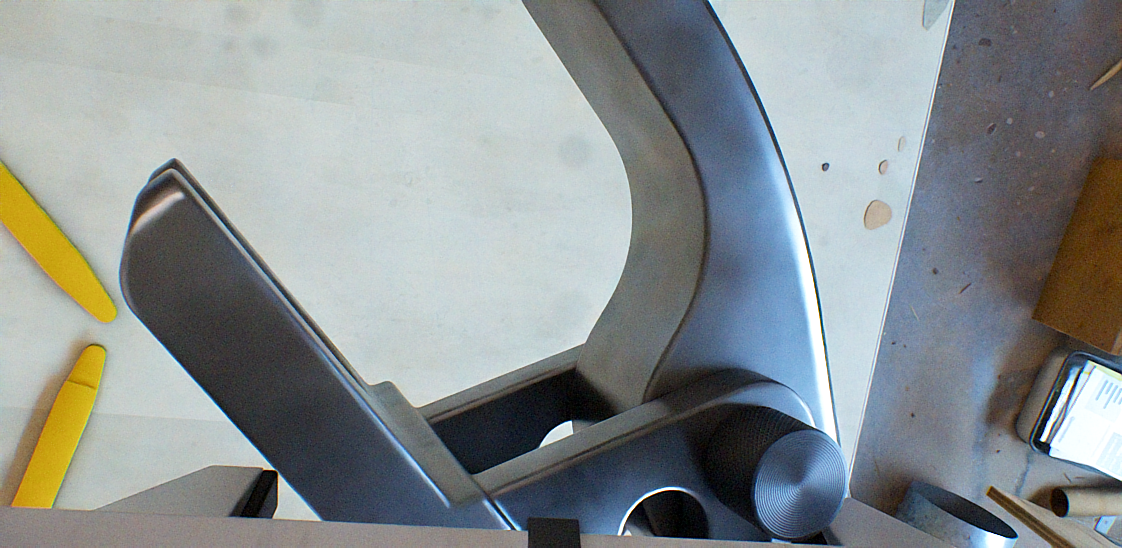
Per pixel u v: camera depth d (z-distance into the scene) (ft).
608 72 0.441
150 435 1.494
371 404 0.352
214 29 1.393
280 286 0.446
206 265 0.313
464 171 1.507
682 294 0.443
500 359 1.582
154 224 0.307
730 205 0.434
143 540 0.254
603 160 1.548
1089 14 4.802
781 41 1.567
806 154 1.616
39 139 1.376
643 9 0.409
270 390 0.325
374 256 1.506
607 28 0.410
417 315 1.539
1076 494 5.257
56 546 0.249
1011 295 5.045
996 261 4.985
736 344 0.443
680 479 0.412
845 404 1.729
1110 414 5.082
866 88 1.613
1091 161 4.976
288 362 0.326
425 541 0.265
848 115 1.616
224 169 1.435
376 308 1.524
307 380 0.329
